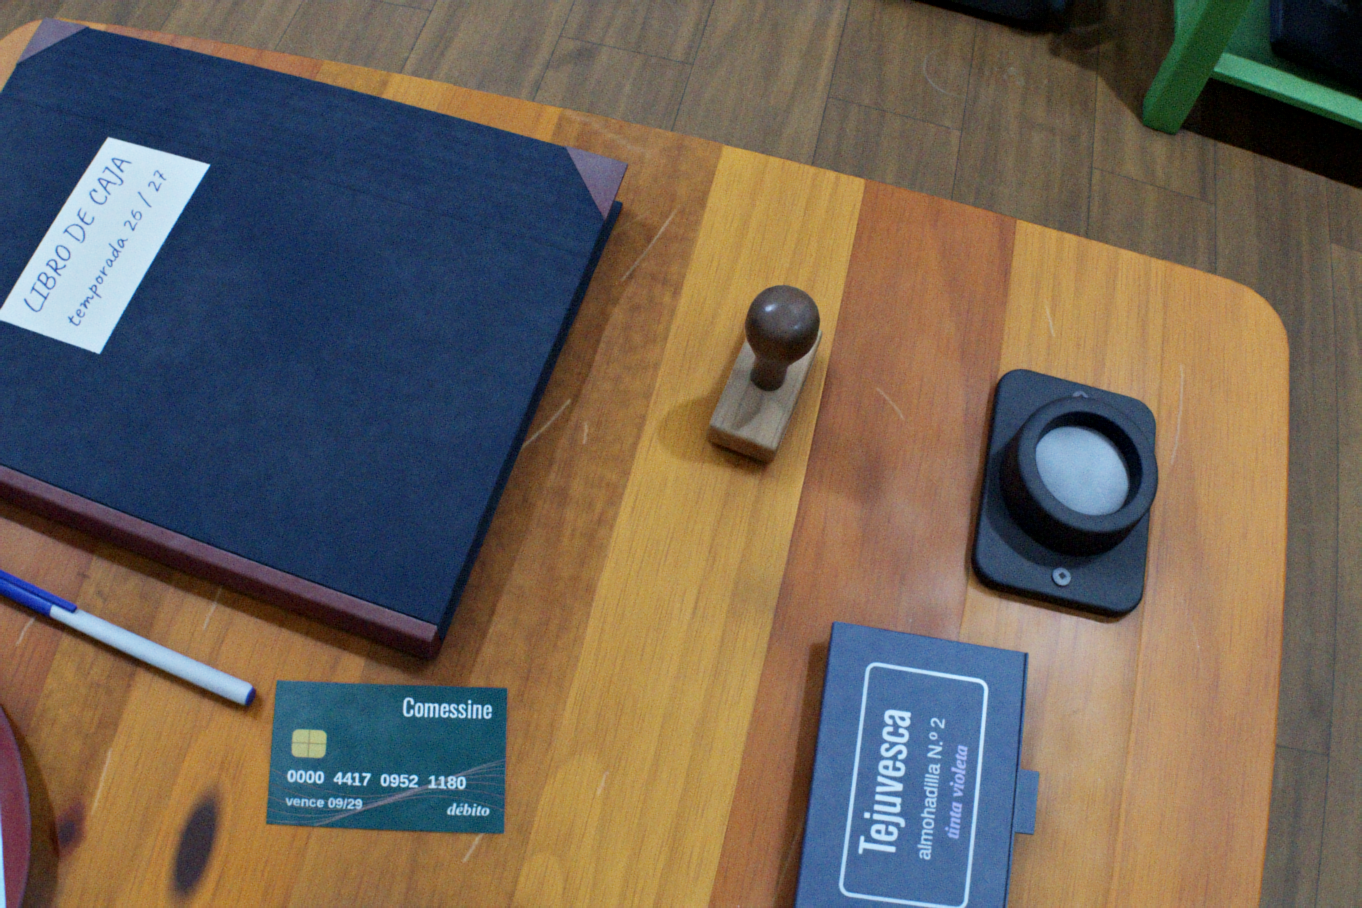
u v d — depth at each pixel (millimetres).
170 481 480
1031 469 505
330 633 482
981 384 555
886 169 1744
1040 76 1853
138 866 436
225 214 534
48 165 539
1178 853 473
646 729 478
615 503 516
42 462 478
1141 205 1764
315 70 599
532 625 492
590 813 463
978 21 1890
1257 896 467
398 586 471
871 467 533
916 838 454
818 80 1804
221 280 520
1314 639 1500
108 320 507
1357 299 1737
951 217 593
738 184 589
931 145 1771
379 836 451
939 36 1867
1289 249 1762
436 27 1789
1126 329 575
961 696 479
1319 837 1390
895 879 447
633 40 1806
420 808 457
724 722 482
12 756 433
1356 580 1541
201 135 551
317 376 505
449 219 542
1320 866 1374
